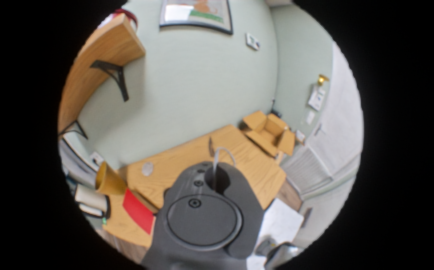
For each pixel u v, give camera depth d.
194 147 0.337
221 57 0.203
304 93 0.248
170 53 0.121
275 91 0.615
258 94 0.459
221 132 0.408
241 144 0.338
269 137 0.478
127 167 0.197
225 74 0.263
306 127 0.336
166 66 0.146
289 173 0.640
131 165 0.217
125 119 0.146
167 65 0.146
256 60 0.264
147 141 0.248
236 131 0.409
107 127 0.085
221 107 0.360
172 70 0.166
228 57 0.211
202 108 0.312
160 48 0.089
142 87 0.141
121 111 0.122
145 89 0.151
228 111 0.400
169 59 0.135
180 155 0.304
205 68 0.213
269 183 0.172
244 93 0.382
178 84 0.207
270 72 0.385
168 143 0.317
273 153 0.241
